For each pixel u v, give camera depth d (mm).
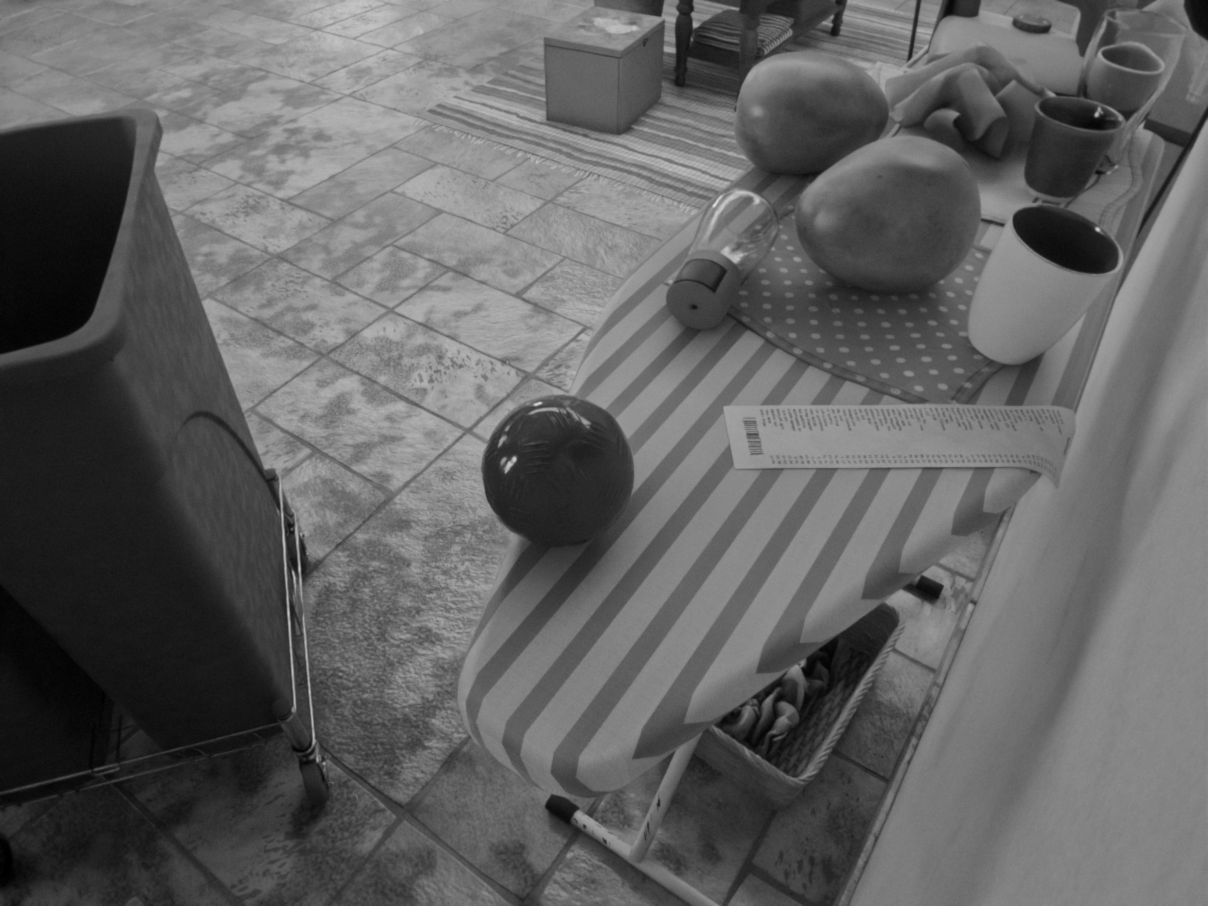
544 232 2422
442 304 2163
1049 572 801
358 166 2721
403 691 1378
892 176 608
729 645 449
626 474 460
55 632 891
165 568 870
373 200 2561
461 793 1257
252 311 2140
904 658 1430
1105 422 898
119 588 864
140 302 798
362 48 3518
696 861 1188
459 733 1327
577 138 2865
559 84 2848
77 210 1017
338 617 1481
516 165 2727
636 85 2867
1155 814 288
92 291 1092
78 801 1232
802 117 745
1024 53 1015
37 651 1008
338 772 1278
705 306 626
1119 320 1247
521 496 443
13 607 969
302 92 3174
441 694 1376
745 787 1250
